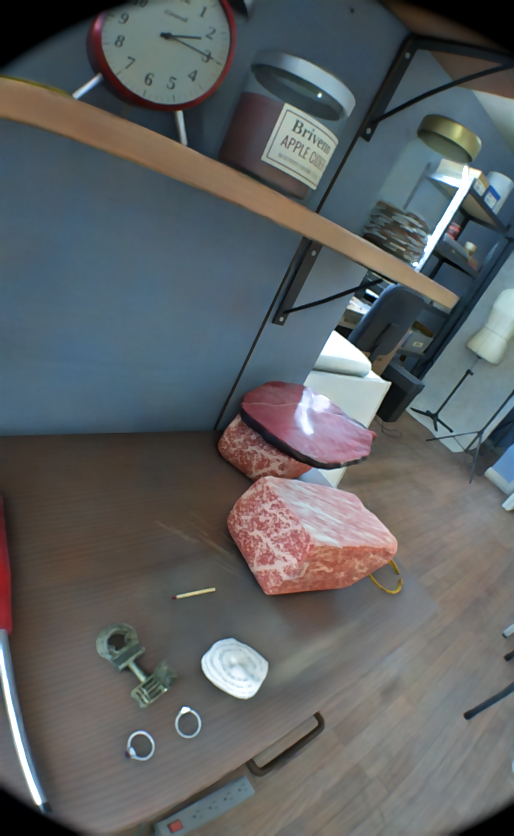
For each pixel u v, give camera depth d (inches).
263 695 12.59
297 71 10.09
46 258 13.76
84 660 11.07
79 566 13.51
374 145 18.11
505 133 108.82
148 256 15.95
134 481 18.08
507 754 44.21
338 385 41.20
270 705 12.39
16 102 5.86
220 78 9.35
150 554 15.28
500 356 128.52
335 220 19.99
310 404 23.30
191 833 26.77
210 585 15.34
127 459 19.05
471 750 43.24
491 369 145.45
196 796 29.56
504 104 91.38
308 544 14.42
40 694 9.76
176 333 19.22
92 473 17.32
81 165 12.40
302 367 26.53
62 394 17.84
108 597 13.08
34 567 12.68
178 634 13.13
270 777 33.25
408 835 31.89
